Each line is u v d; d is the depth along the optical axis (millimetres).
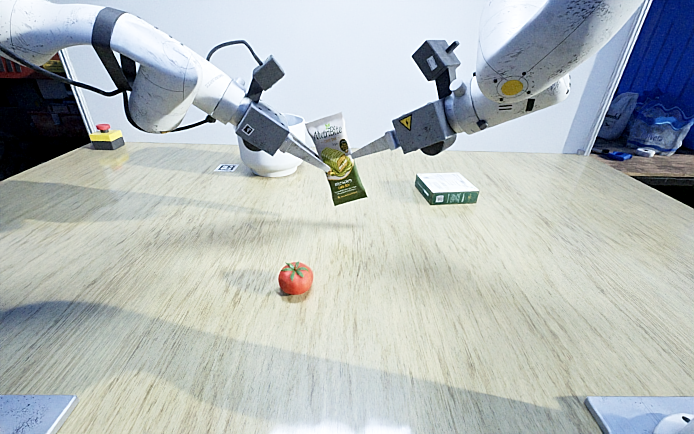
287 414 377
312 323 496
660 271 639
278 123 571
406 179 1004
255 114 551
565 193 951
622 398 394
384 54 1103
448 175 942
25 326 473
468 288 577
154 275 579
